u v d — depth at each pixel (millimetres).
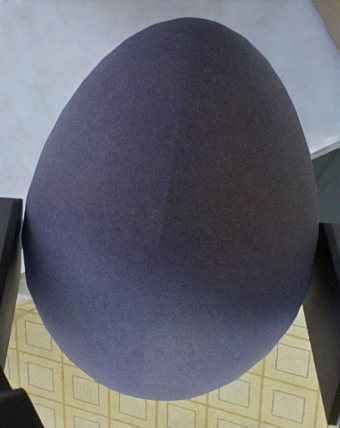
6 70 278
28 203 185
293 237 176
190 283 168
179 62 169
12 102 282
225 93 168
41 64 272
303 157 179
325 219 775
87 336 177
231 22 243
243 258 169
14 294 190
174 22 176
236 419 1275
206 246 166
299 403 1220
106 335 175
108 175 167
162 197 165
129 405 1343
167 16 250
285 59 242
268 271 173
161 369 178
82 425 1398
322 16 231
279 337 188
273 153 171
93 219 169
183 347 174
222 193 166
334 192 814
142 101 167
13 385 1420
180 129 165
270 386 1227
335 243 188
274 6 237
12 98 282
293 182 175
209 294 169
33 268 182
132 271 168
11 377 1414
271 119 172
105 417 1372
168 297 168
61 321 180
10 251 174
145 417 1340
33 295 187
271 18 239
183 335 172
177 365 177
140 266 167
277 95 175
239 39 177
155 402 1320
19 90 279
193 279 167
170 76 167
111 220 167
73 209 171
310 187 182
